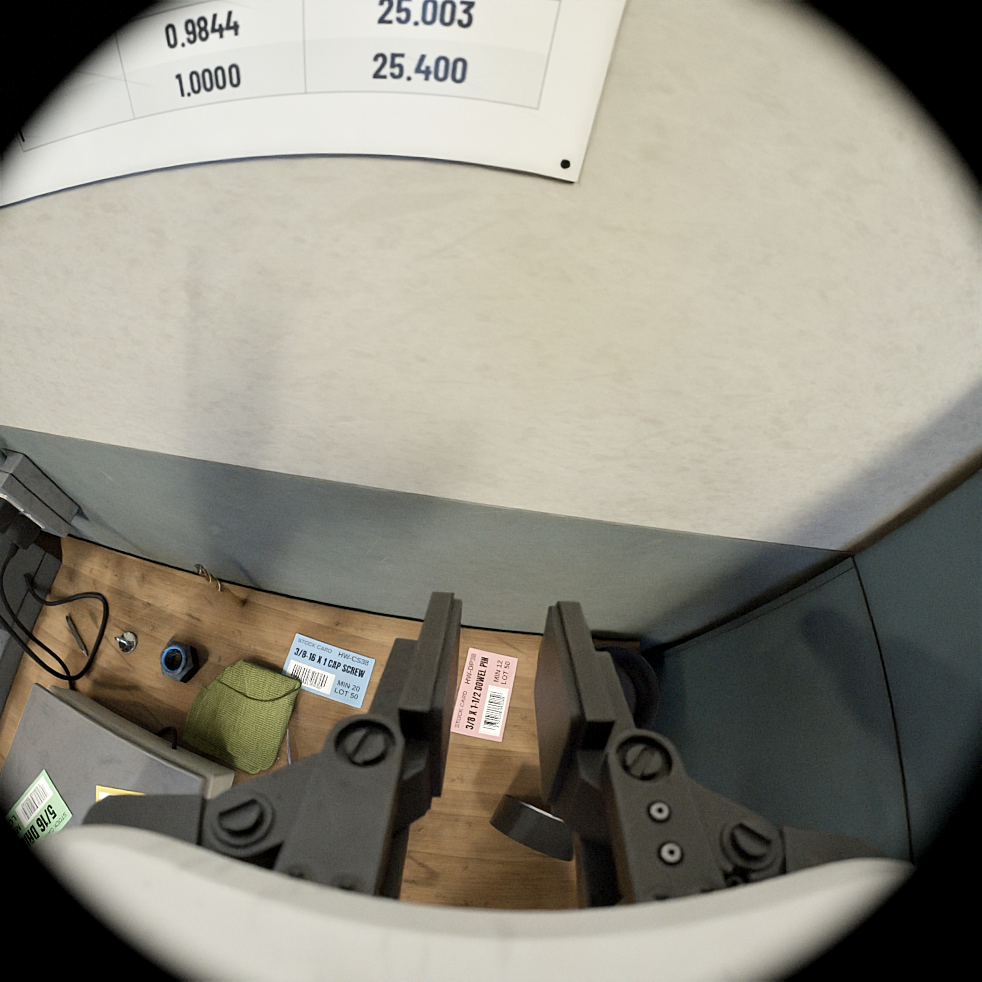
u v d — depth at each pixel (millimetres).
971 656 134
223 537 359
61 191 89
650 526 266
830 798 201
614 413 183
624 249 118
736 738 337
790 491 218
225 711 381
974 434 146
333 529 312
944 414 142
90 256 116
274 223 116
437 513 274
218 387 187
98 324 148
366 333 157
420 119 87
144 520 357
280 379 181
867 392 145
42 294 128
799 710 269
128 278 128
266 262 129
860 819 167
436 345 161
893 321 112
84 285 128
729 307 129
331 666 448
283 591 488
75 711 271
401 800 52
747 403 166
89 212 100
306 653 451
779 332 132
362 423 204
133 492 303
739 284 120
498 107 83
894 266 94
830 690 243
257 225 116
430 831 355
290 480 257
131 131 77
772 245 105
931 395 135
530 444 207
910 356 122
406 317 150
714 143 83
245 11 56
